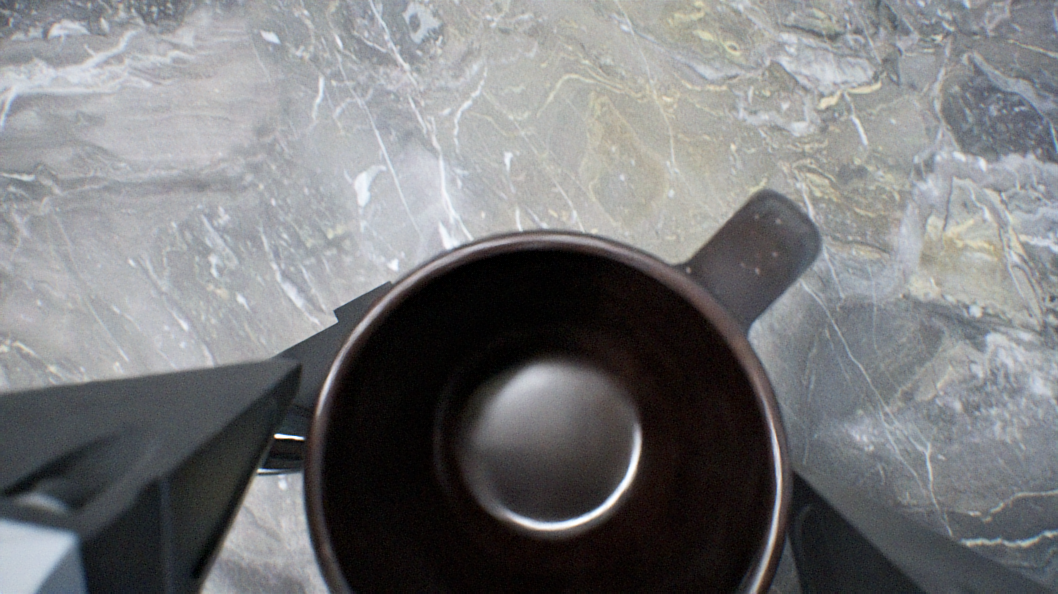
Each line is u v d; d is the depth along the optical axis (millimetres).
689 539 161
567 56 315
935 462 291
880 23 311
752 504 126
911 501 289
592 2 317
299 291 308
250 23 322
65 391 86
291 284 308
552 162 310
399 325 141
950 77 308
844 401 295
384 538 148
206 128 317
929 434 292
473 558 180
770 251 124
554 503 195
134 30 324
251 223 312
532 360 202
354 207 311
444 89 315
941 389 294
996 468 289
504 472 197
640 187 307
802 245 129
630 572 172
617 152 309
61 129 320
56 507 61
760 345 298
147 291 310
